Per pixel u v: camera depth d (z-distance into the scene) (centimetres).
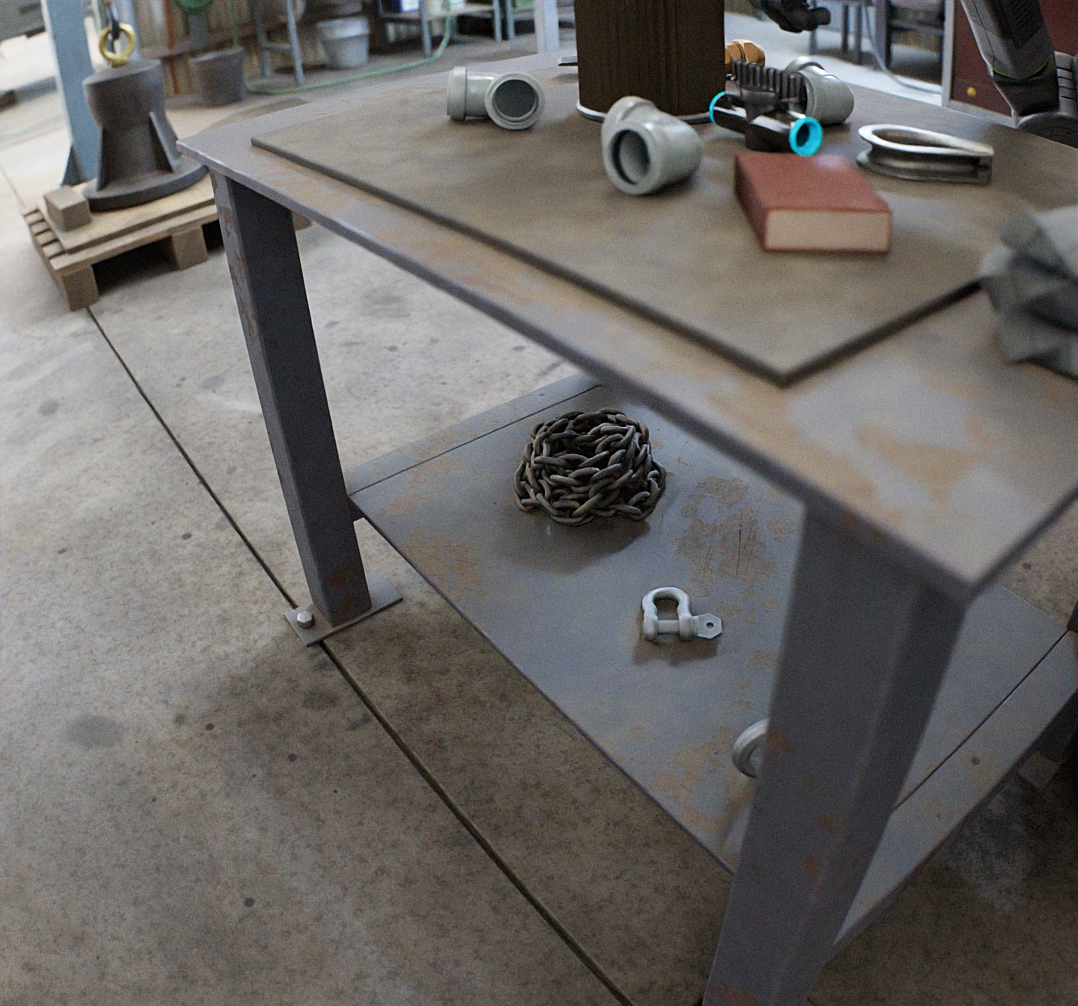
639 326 42.1
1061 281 35.0
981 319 41.1
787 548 94.2
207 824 92.0
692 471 106.3
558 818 90.7
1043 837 80.3
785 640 39.7
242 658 112.3
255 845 89.7
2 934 79.4
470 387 161.7
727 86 80.5
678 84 66.9
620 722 77.9
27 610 121.8
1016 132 68.3
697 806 70.1
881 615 33.8
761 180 48.7
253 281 87.9
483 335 177.5
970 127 68.9
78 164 303.0
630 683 81.4
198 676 110.1
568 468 99.3
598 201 54.2
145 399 171.8
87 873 86.5
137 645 115.1
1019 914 73.8
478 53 446.7
